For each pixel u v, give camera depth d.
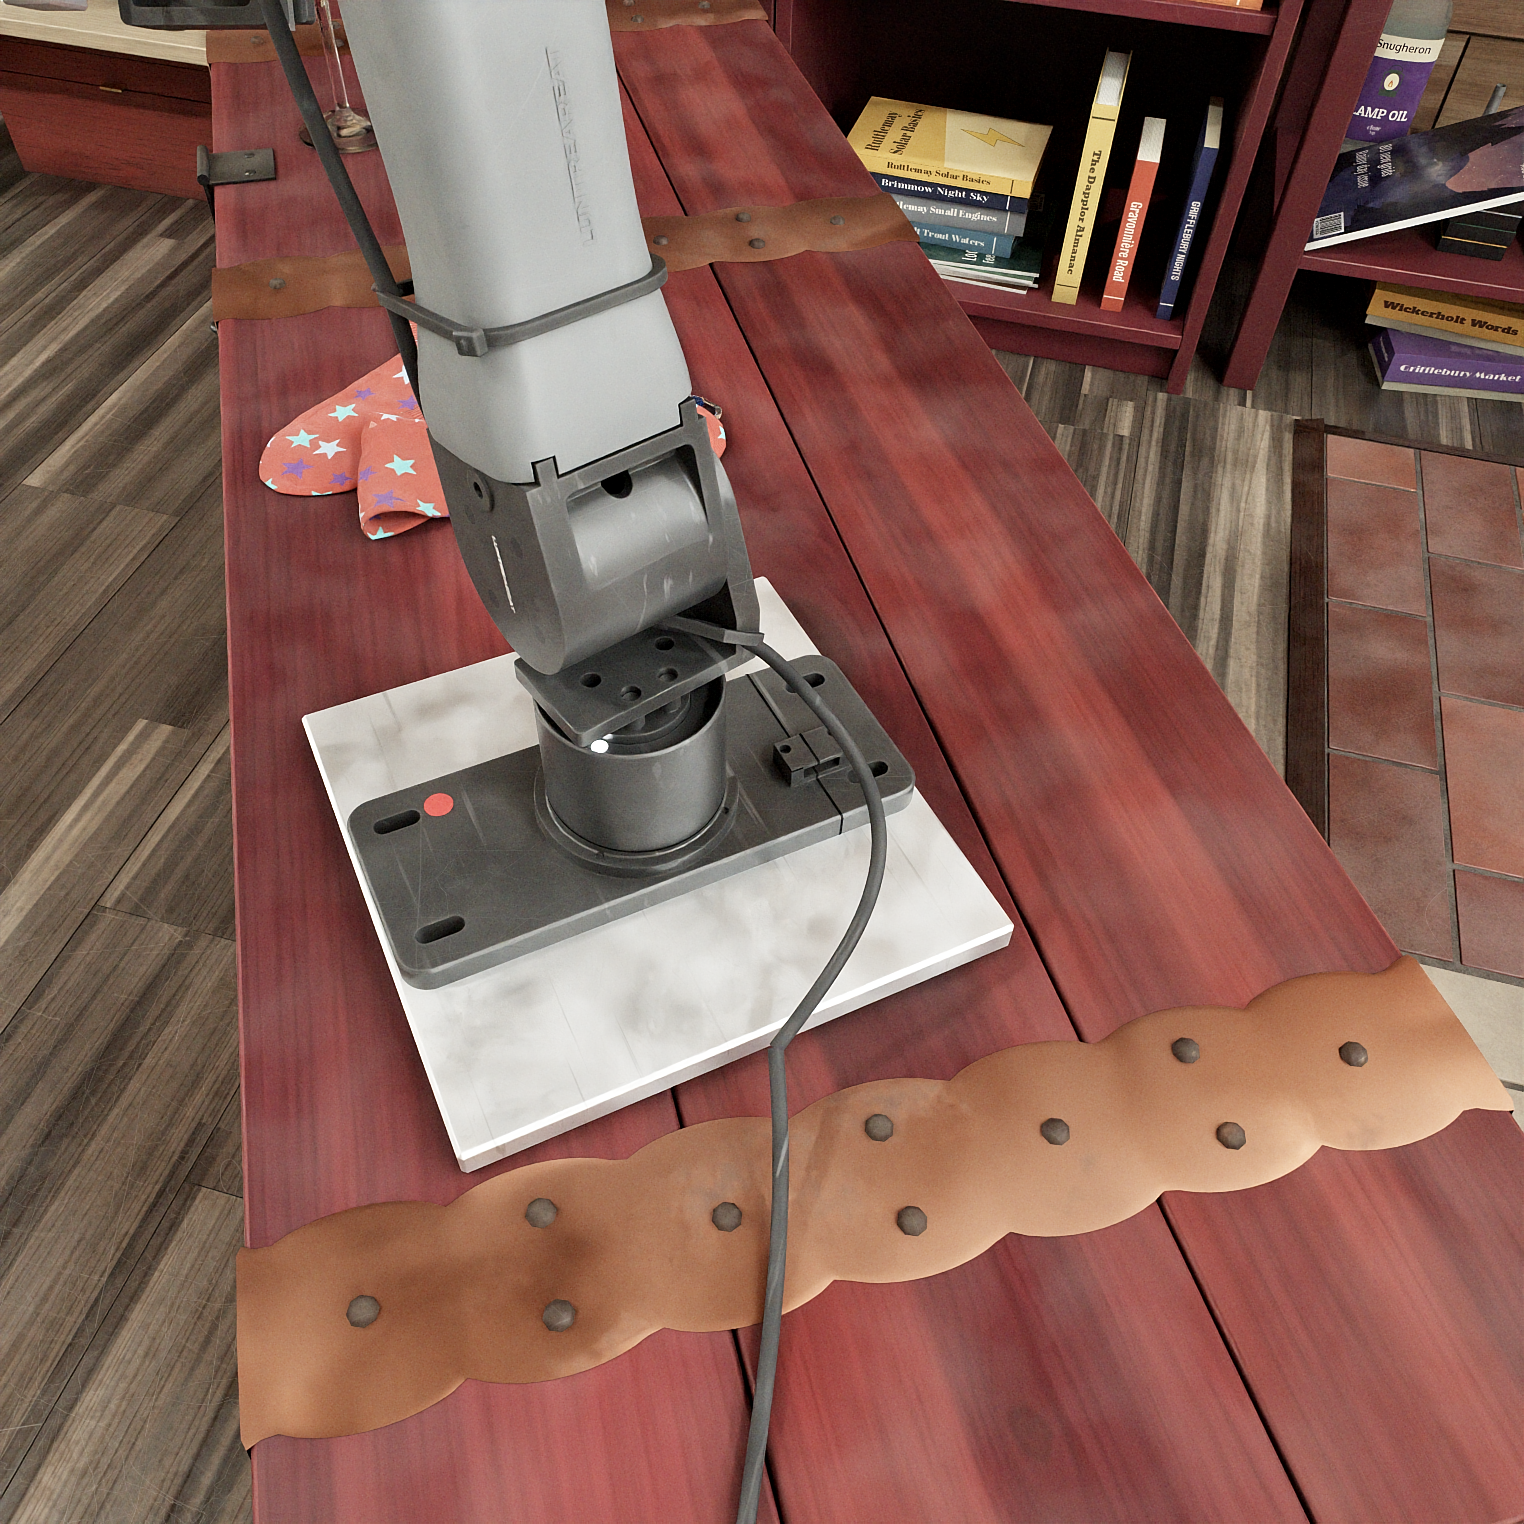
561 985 0.424
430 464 0.599
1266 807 0.496
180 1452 0.816
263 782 0.490
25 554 1.339
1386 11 1.263
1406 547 1.386
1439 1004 0.441
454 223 0.307
